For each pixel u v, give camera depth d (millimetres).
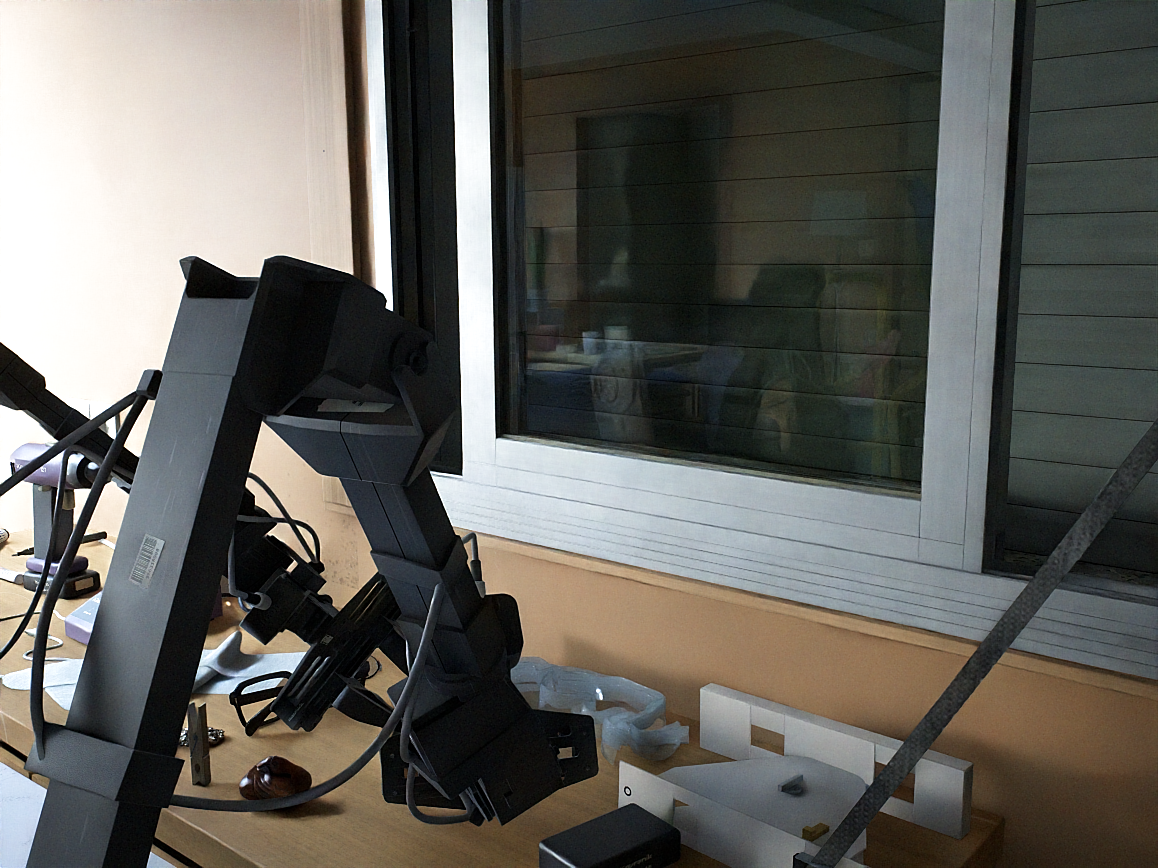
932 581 932
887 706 979
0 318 2036
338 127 1331
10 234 1963
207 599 422
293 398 434
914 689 960
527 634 1259
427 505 535
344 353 435
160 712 407
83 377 1860
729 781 871
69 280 1845
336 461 519
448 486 1305
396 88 1322
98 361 1819
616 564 1150
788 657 1038
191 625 416
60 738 410
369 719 862
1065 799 888
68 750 406
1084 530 666
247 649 1281
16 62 1861
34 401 793
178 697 414
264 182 1462
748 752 982
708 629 1094
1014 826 919
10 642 790
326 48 1325
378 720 863
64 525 1492
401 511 530
